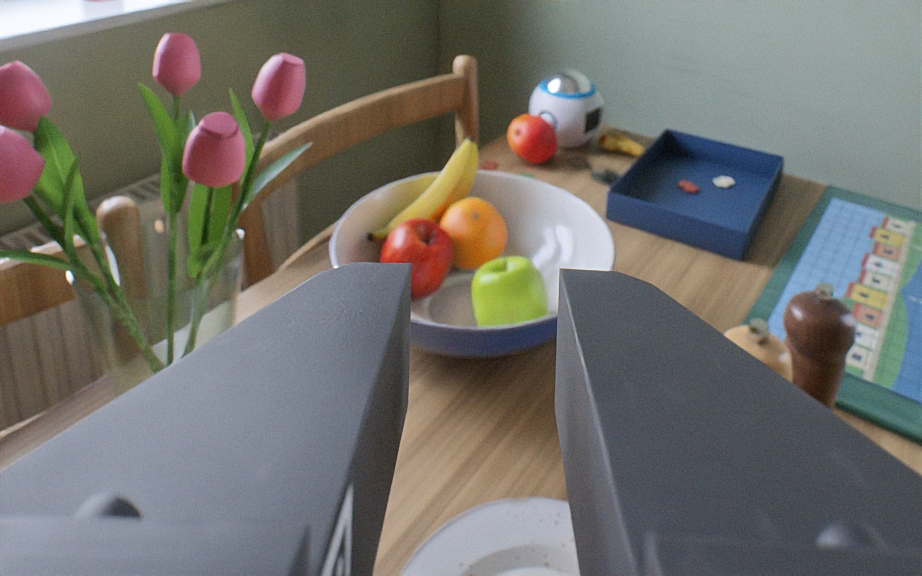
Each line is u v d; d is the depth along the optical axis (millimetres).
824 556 54
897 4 1204
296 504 67
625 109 1537
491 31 1693
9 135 382
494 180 884
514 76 1683
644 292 118
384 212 836
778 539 65
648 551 55
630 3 1477
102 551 53
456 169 853
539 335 637
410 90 1126
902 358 717
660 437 79
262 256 879
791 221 980
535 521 533
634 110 1525
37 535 54
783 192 1057
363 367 92
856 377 692
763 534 65
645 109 1510
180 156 538
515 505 543
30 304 682
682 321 108
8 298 667
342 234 762
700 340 102
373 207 825
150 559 52
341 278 120
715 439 79
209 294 521
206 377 89
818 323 546
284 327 102
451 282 815
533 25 1623
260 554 53
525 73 1663
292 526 55
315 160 991
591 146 1190
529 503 544
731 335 526
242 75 1316
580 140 1166
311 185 1514
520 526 530
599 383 89
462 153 861
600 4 1516
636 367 94
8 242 976
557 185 1060
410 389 675
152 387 86
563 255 809
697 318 109
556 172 1099
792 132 1348
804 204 1025
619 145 1164
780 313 779
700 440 79
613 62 1528
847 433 81
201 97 1252
